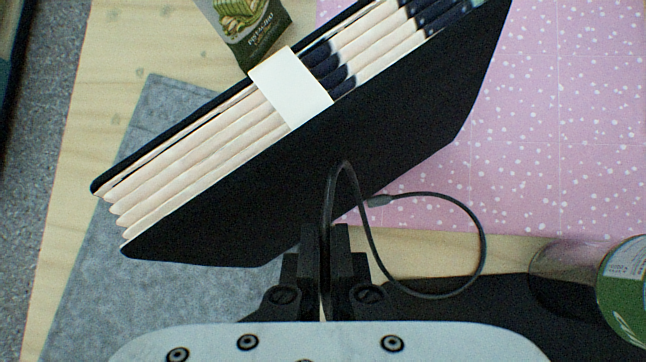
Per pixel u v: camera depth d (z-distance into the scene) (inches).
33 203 59.19
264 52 16.90
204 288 15.88
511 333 3.59
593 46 15.10
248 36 14.72
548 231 14.42
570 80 15.05
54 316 16.87
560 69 15.16
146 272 16.35
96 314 16.42
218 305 15.70
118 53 18.24
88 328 16.38
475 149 15.22
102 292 16.52
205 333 3.63
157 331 3.68
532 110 15.09
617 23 15.09
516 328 14.02
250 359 3.33
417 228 15.14
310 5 17.13
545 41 15.38
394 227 15.27
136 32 18.26
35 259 57.81
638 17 15.00
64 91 61.16
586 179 14.48
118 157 17.29
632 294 7.96
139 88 17.81
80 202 17.45
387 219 15.35
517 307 14.11
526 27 15.56
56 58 62.28
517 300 14.15
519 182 14.82
